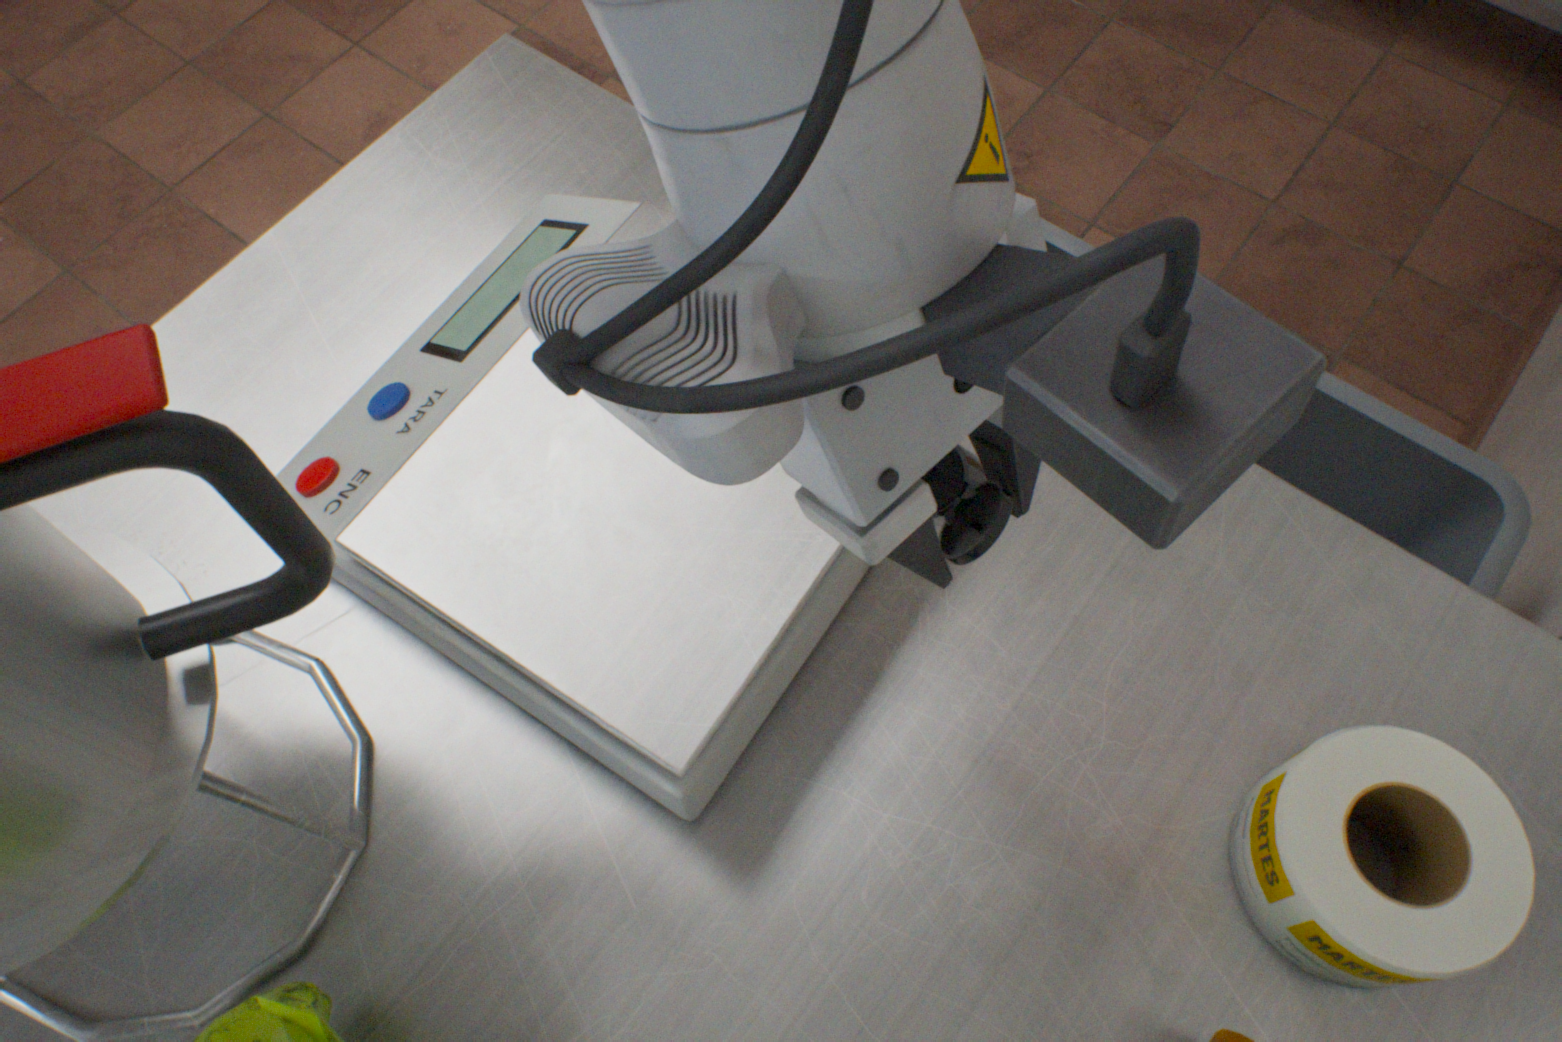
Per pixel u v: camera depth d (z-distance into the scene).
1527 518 0.780
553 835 0.437
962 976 0.411
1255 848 0.399
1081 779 0.441
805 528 0.422
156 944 0.423
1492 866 0.373
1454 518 0.836
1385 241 1.674
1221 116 1.791
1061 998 0.406
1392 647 0.461
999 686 0.458
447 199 0.580
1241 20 1.885
